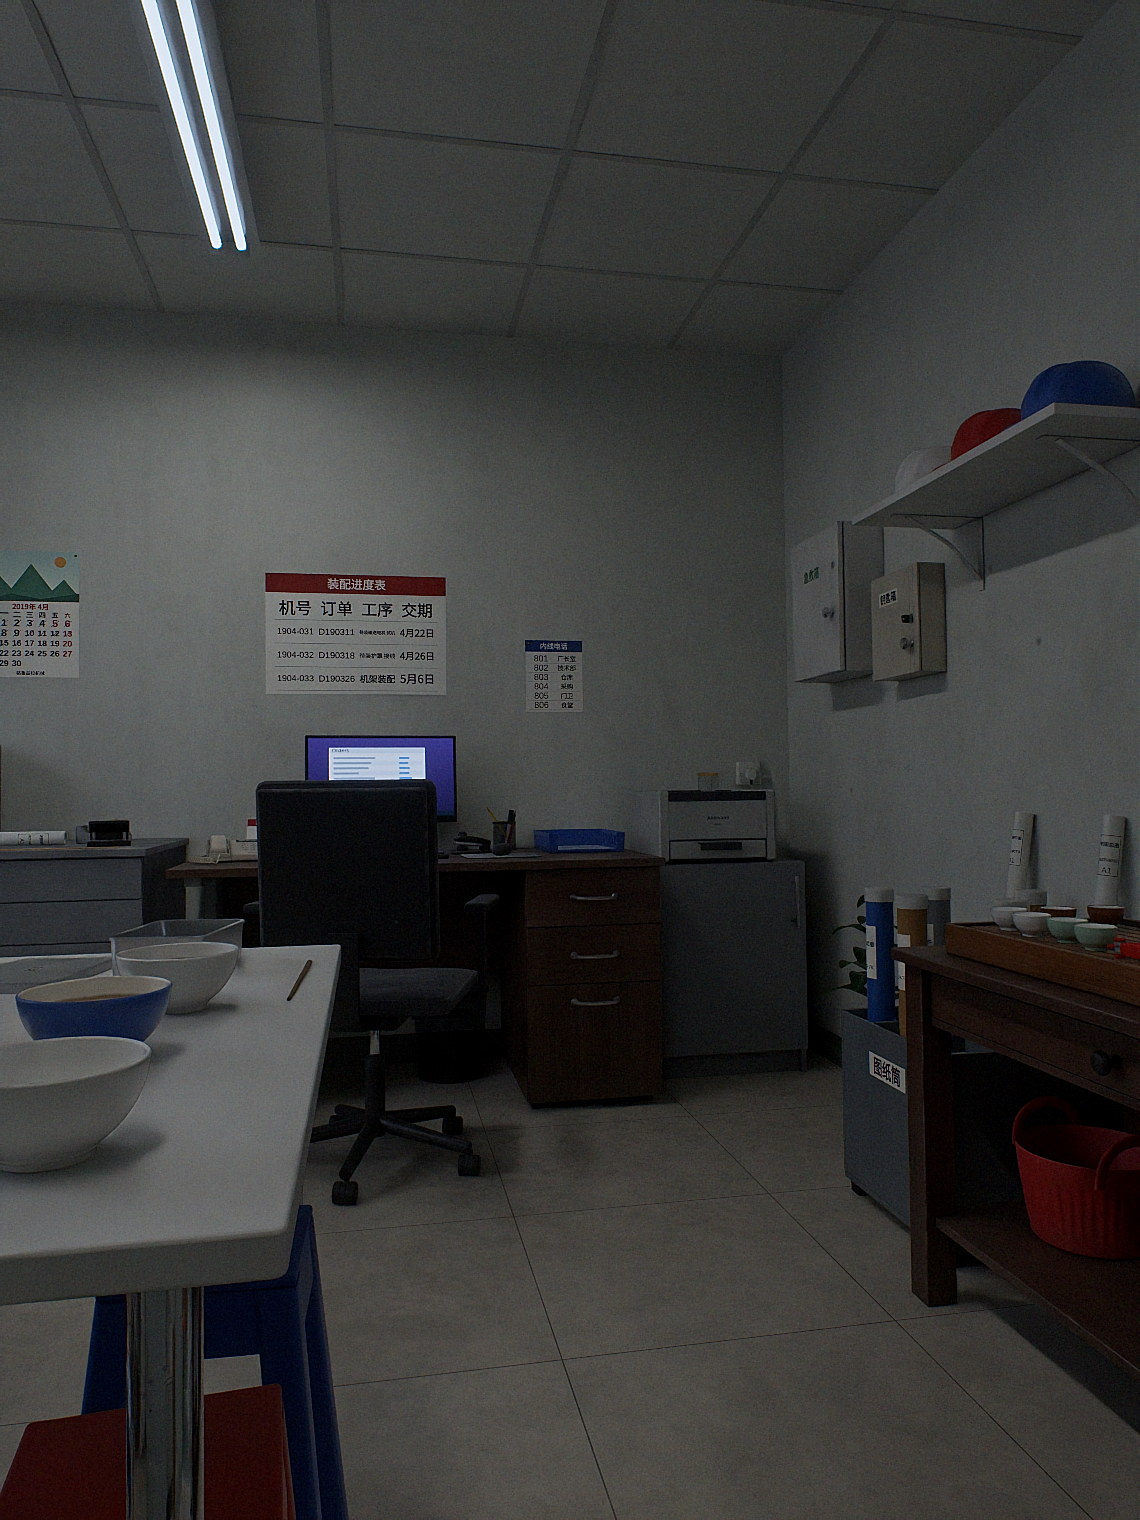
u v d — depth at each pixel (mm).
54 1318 1902
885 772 3232
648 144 2693
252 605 3620
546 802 3795
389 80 2439
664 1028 3377
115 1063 681
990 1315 1874
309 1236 1258
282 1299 1097
